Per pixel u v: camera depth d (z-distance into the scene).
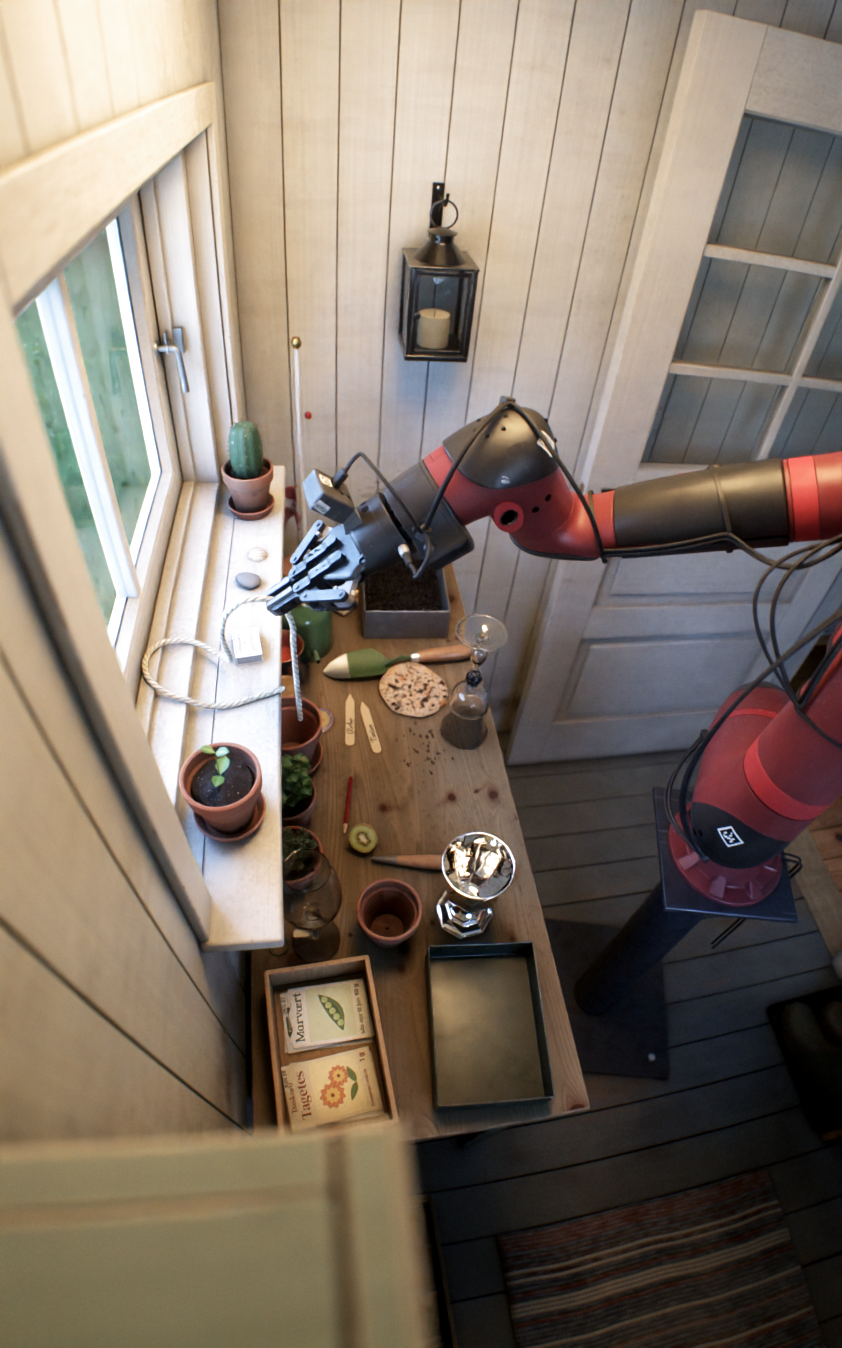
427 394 1.397
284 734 1.134
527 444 0.639
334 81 0.954
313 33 0.900
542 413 1.468
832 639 0.895
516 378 1.398
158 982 0.473
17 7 0.257
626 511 0.710
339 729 1.192
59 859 0.316
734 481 0.651
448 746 1.188
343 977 0.887
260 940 0.642
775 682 2.201
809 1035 1.604
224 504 1.144
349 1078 0.787
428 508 0.664
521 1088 0.806
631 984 1.493
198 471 1.135
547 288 1.262
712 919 1.904
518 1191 1.381
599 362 1.394
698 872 1.070
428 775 1.142
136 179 0.436
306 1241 0.126
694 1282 1.256
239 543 1.072
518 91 0.998
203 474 1.141
